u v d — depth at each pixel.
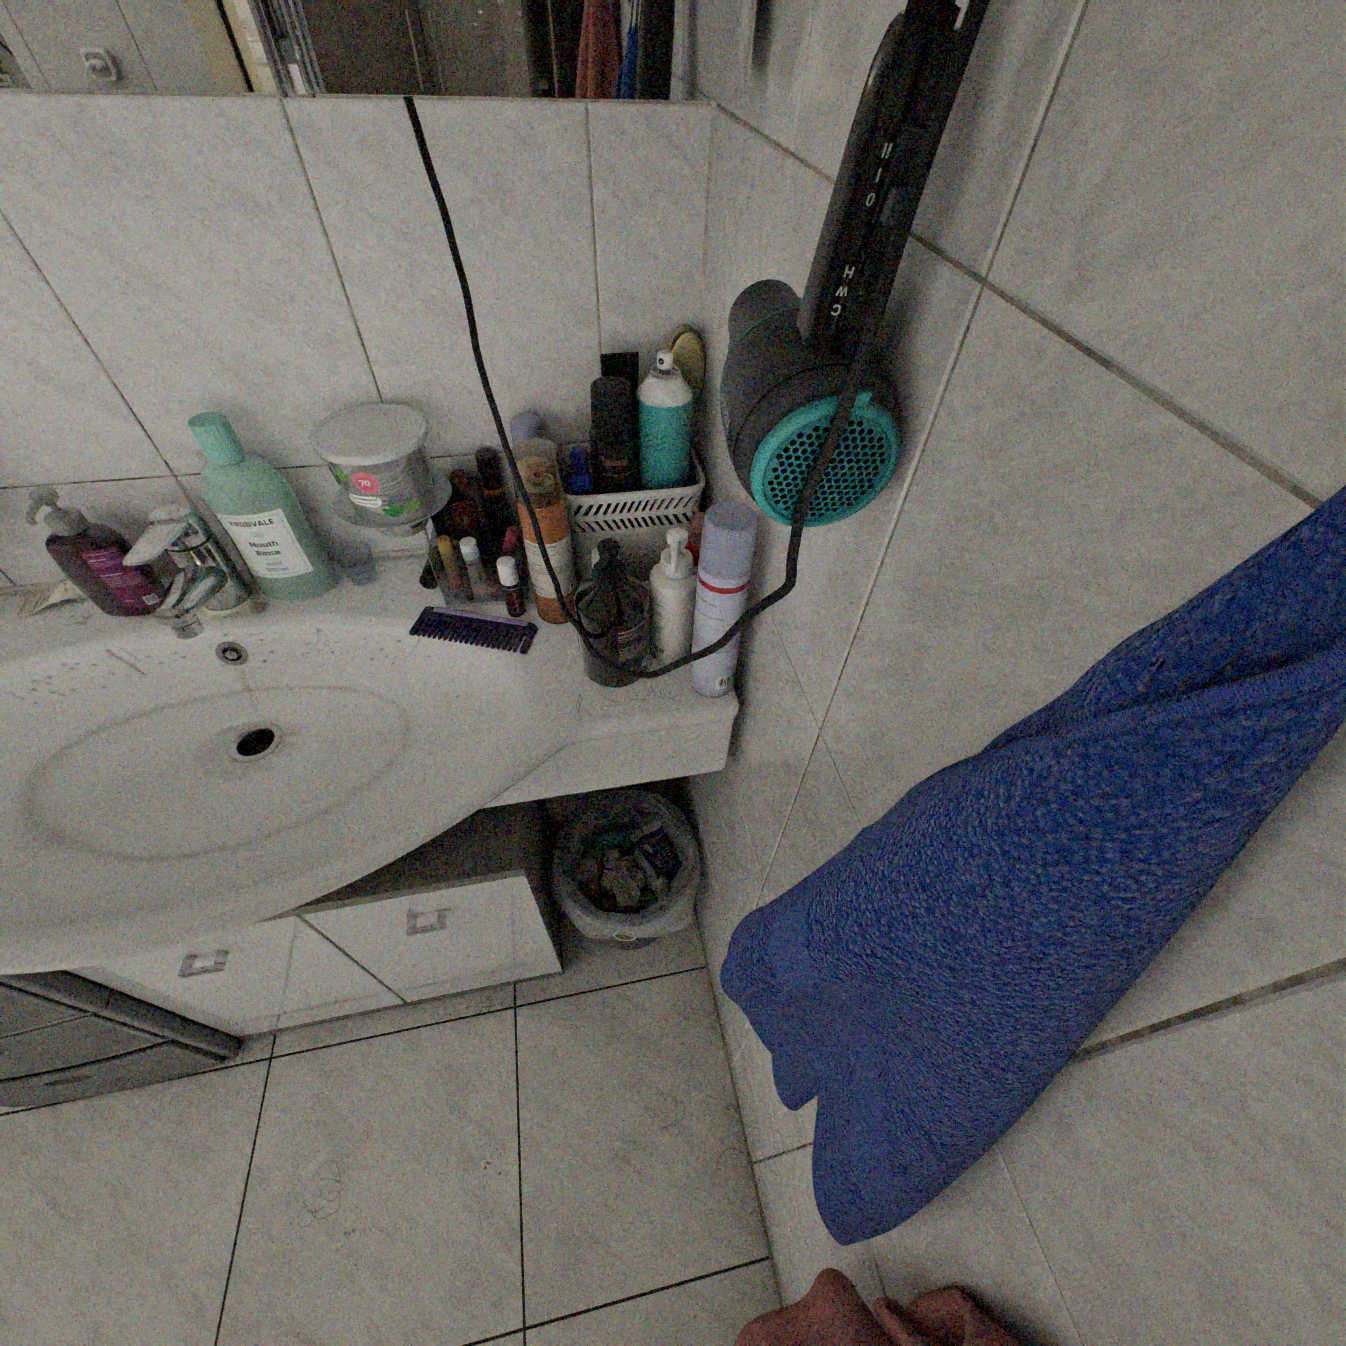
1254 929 0.184
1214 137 0.167
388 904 0.865
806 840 0.576
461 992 1.228
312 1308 0.961
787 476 0.330
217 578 0.717
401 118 0.529
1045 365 0.233
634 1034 1.221
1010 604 0.268
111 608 0.738
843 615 0.434
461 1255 1.006
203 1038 1.077
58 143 0.500
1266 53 0.153
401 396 0.698
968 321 0.273
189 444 0.691
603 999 1.260
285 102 0.508
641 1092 1.159
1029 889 0.192
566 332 0.682
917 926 0.235
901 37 0.223
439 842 0.876
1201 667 0.154
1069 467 0.228
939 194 0.279
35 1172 1.054
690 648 0.719
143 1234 1.009
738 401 0.321
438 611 0.769
